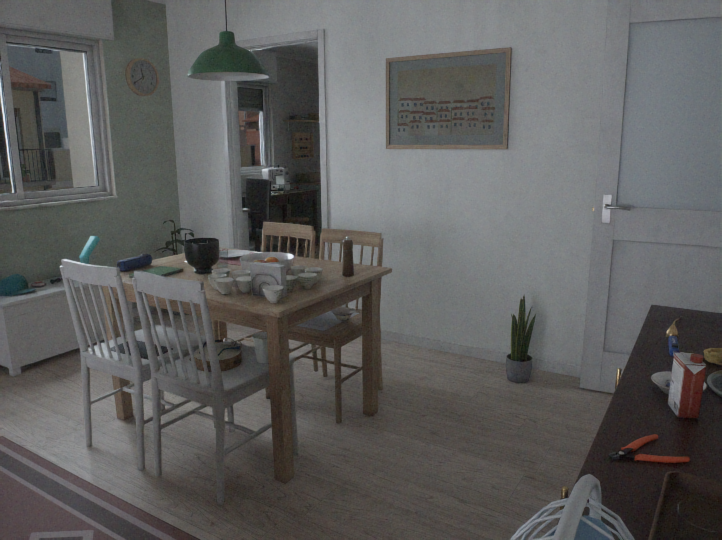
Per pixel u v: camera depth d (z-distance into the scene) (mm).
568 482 2294
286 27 3935
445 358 3641
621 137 2825
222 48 2415
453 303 3669
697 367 1071
